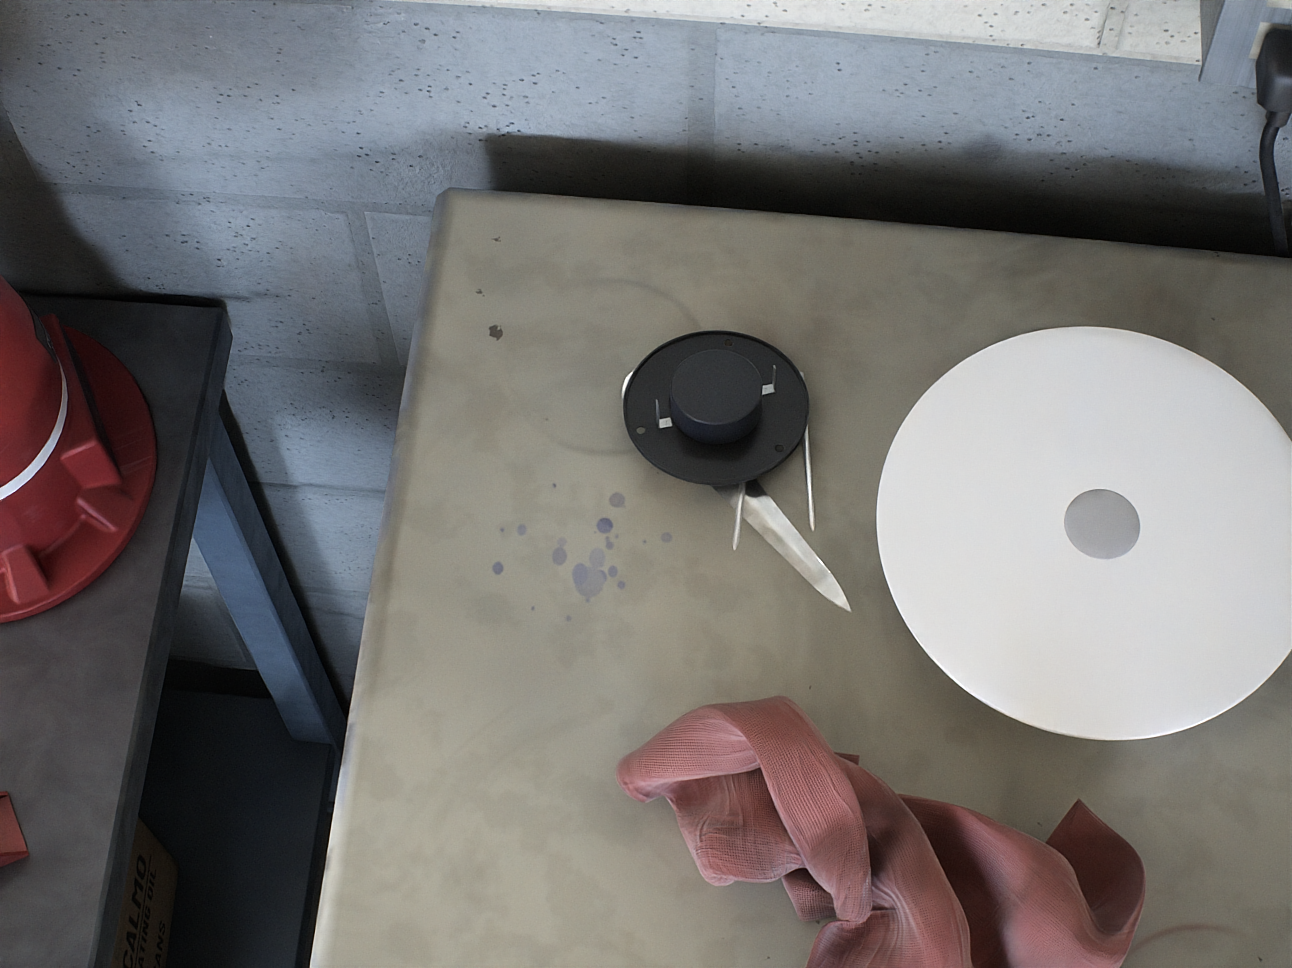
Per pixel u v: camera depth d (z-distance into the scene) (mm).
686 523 1126
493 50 1167
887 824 1021
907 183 1239
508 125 1229
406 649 1099
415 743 1078
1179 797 1059
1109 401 1117
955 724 1077
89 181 1323
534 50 1163
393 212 1324
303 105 1229
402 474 1141
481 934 1036
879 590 1109
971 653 1060
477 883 1047
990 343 1168
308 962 2150
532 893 1044
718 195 1270
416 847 1055
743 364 1138
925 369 1162
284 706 1957
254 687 2121
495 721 1082
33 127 1274
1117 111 1156
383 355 1489
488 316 1180
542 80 1187
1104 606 1069
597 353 1169
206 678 2113
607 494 1134
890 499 1096
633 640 1099
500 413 1155
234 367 1525
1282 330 1169
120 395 1394
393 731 1081
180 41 1184
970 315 1175
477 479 1139
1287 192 1203
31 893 1266
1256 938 1027
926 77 1148
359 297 1420
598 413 1154
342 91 1214
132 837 1315
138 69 1211
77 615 1341
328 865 1056
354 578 1846
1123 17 1086
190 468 1387
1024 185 1228
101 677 1324
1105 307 1176
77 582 1339
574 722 1081
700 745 1030
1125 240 1266
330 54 1183
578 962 1030
